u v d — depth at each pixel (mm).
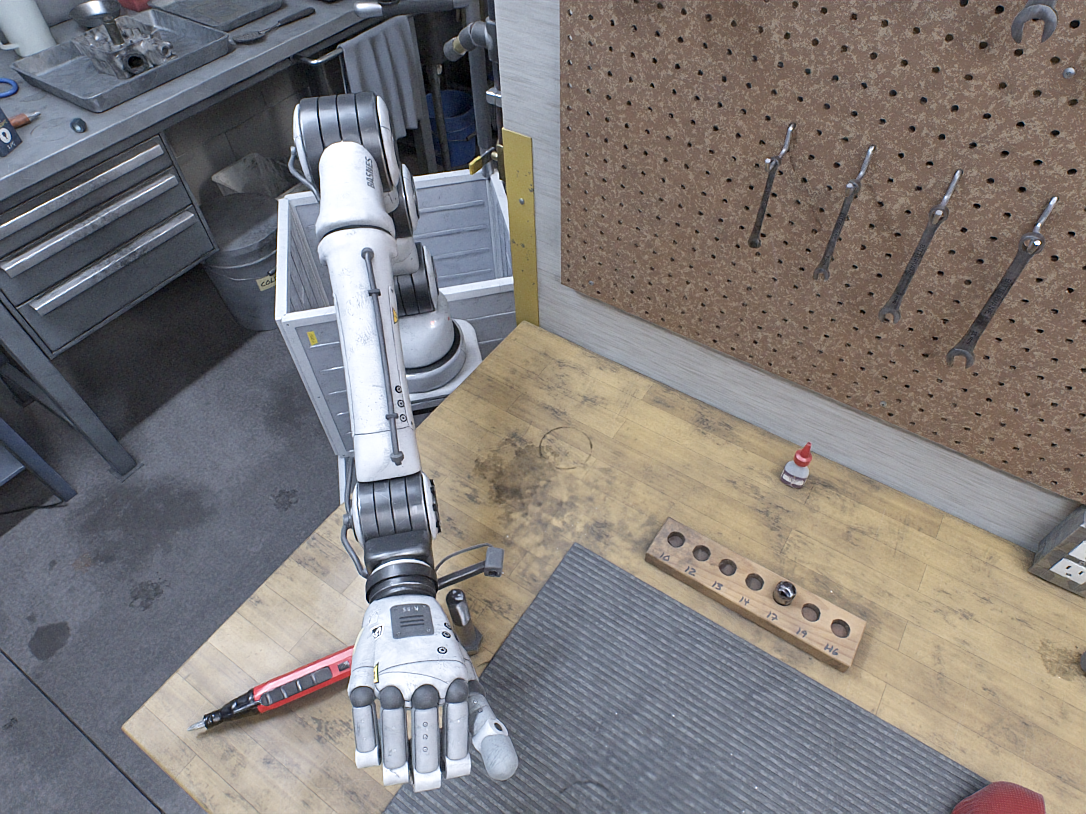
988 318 636
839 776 685
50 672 1654
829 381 835
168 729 724
